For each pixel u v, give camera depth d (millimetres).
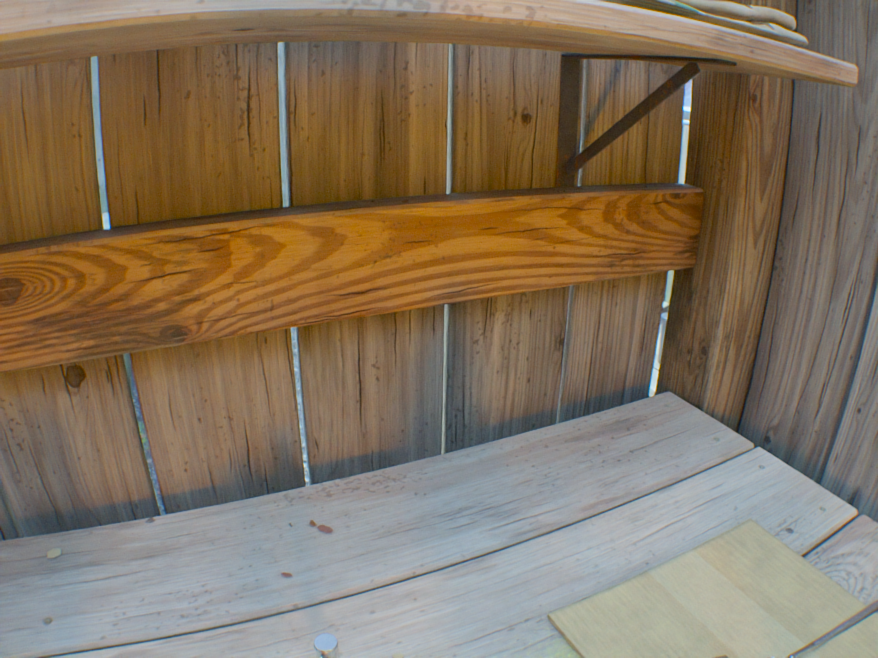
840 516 466
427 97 503
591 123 581
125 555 429
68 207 411
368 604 404
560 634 377
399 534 476
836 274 559
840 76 405
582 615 387
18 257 373
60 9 197
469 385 624
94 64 3161
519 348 635
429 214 500
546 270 569
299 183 483
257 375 524
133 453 496
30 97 370
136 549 438
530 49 527
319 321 491
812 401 605
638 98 595
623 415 650
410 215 493
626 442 600
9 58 263
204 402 511
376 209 481
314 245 468
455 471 557
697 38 332
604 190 579
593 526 482
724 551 437
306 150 476
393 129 501
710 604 386
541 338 643
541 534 481
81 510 490
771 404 661
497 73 522
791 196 597
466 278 535
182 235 422
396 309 517
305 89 459
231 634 369
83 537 442
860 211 520
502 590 418
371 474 551
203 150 443
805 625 353
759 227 610
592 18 298
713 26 336
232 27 273
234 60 429
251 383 524
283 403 544
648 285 687
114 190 423
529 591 417
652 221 607
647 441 601
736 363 670
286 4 236
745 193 583
